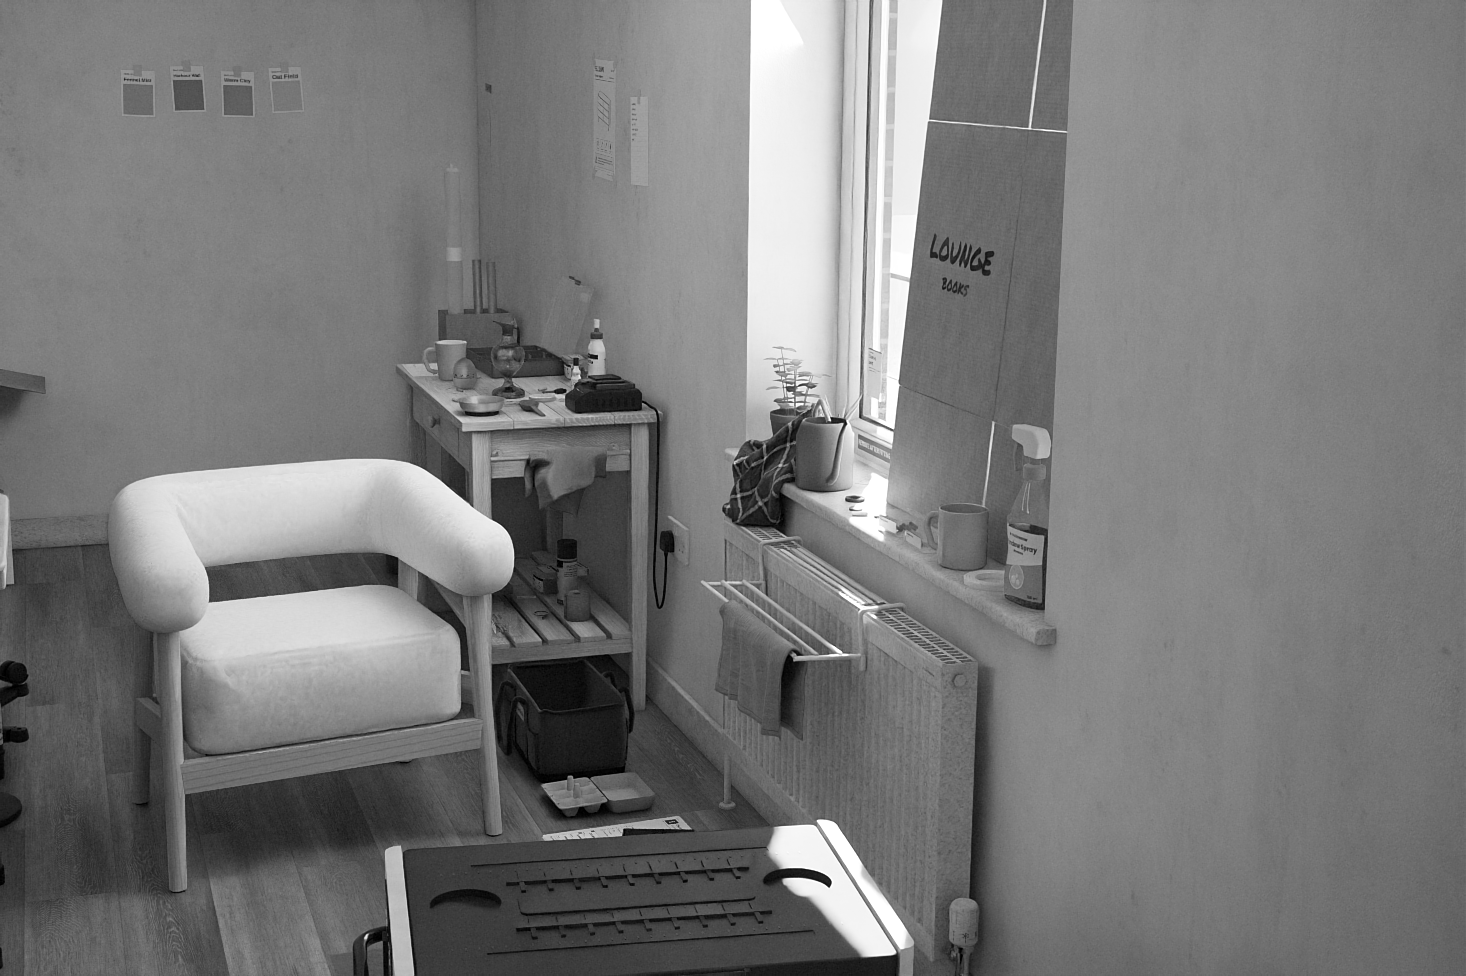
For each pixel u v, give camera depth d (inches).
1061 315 113.50
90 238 247.15
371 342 261.10
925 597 133.72
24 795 169.56
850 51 160.74
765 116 161.23
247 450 258.75
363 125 255.06
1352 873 90.79
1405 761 86.70
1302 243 91.49
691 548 182.69
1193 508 101.54
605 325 206.21
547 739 171.58
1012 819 123.31
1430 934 85.85
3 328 246.02
